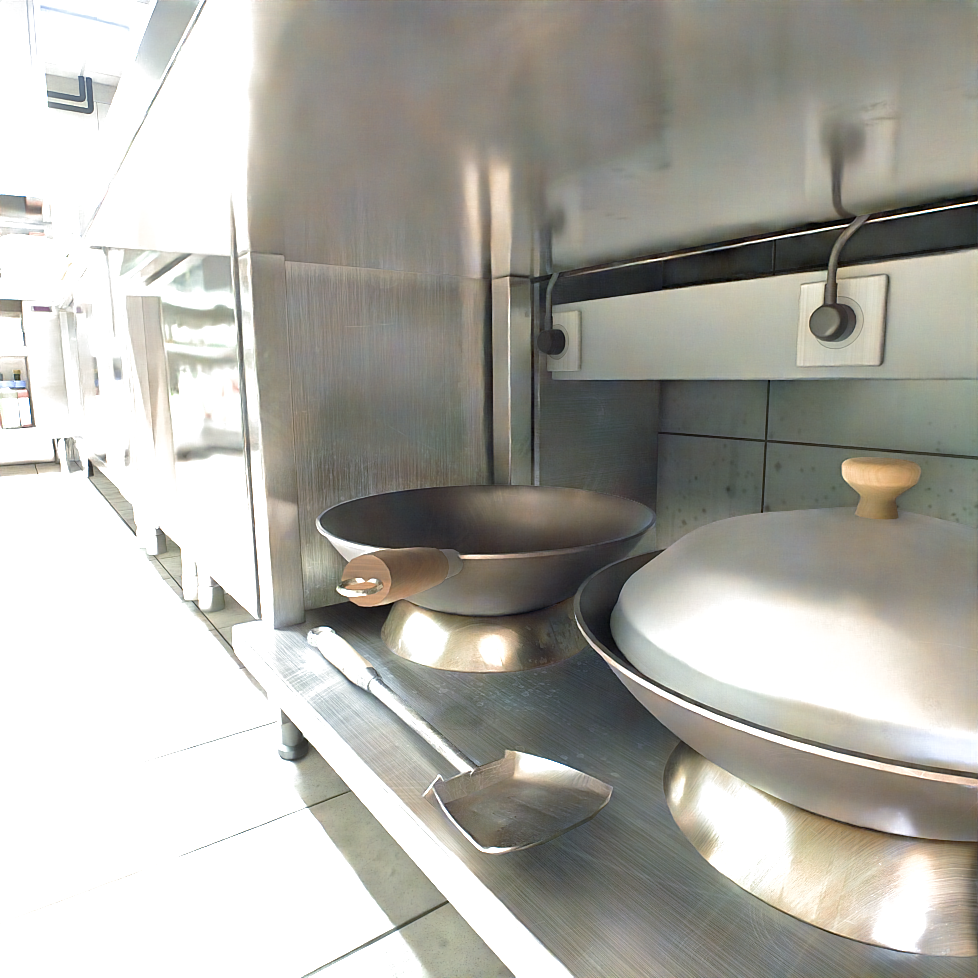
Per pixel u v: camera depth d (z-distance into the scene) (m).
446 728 0.537
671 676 0.344
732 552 0.383
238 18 0.242
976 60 0.276
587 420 1.055
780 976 0.306
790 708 0.294
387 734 0.528
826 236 0.899
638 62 0.282
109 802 0.709
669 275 1.119
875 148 0.390
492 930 0.359
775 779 0.300
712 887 0.363
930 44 0.263
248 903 0.570
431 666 0.647
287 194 0.480
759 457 1.019
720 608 0.347
